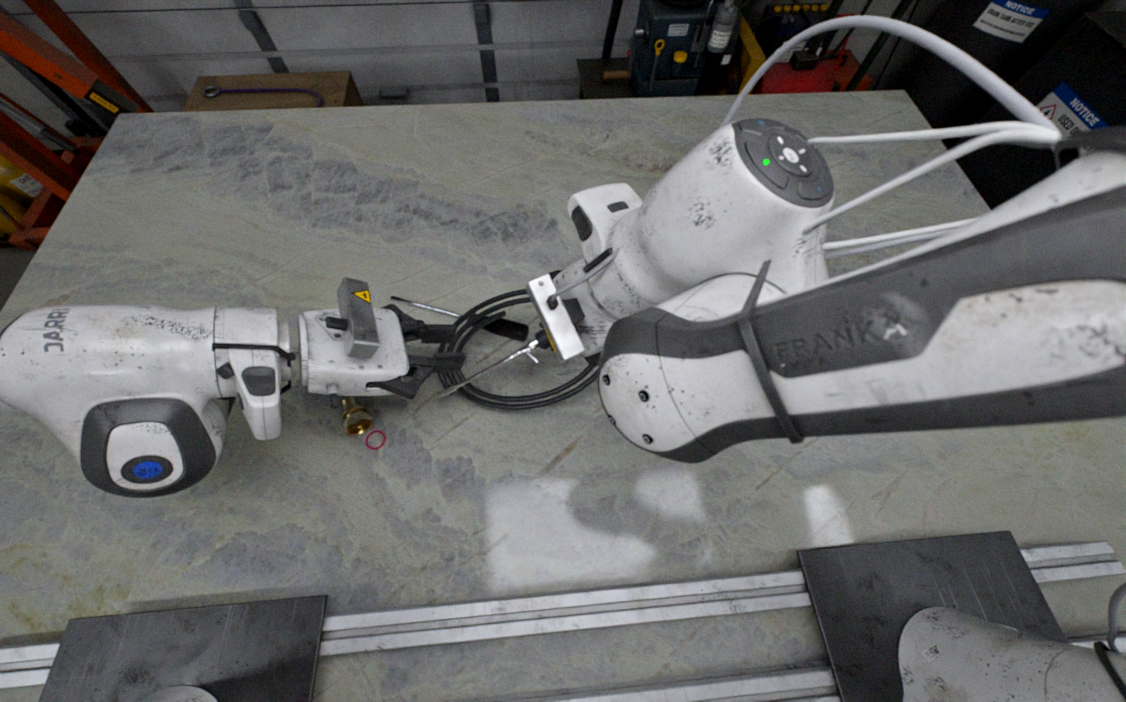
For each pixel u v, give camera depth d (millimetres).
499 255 771
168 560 539
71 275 731
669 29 1455
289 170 856
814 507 586
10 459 591
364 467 597
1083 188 109
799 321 157
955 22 1767
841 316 146
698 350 196
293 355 389
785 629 521
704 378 196
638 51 1617
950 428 137
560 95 2225
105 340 316
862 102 1000
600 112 961
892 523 579
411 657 500
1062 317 108
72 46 1597
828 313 149
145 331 331
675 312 232
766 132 228
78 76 1441
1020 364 117
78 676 448
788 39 1661
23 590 521
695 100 989
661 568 548
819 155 237
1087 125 1418
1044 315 110
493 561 547
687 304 240
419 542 555
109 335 318
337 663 495
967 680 404
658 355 213
